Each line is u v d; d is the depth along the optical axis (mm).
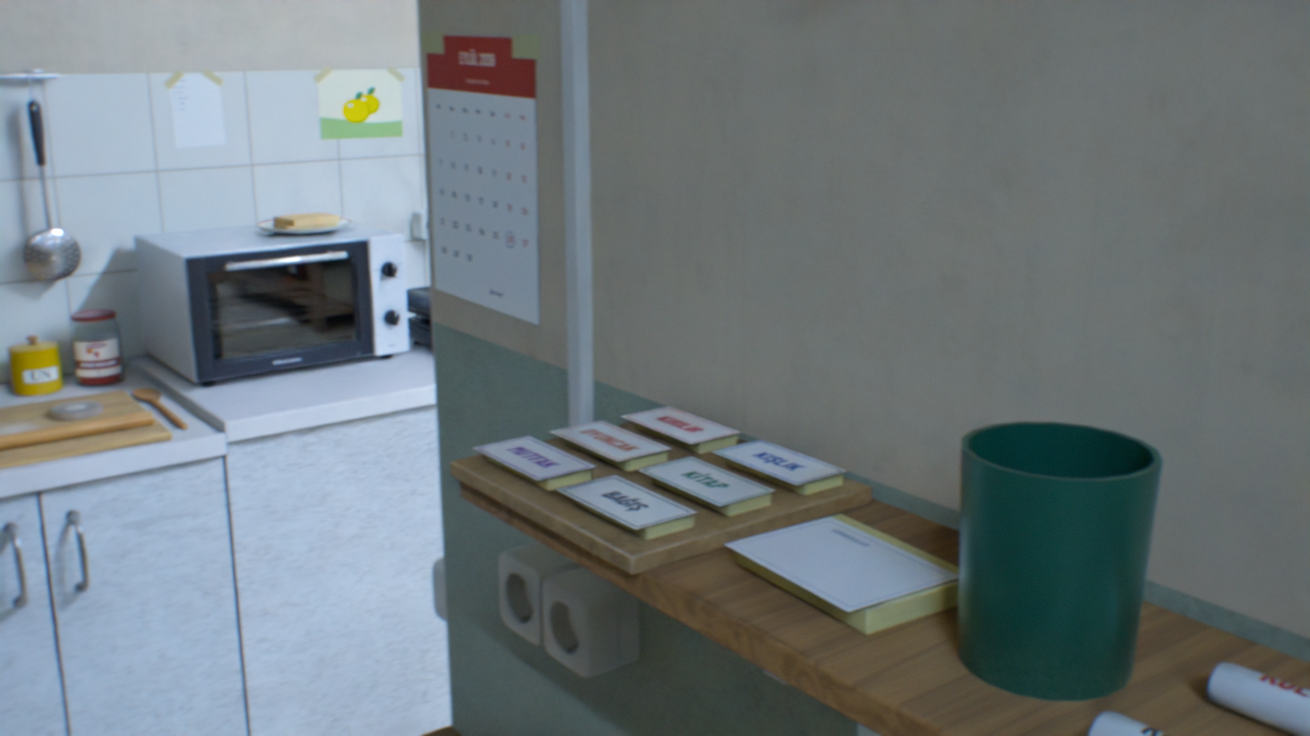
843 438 771
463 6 1052
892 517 726
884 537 665
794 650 571
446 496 1213
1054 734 501
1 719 2156
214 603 2340
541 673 1116
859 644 575
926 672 550
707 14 812
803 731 842
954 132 670
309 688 2489
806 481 728
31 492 2114
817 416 786
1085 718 512
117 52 2609
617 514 679
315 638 2476
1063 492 501
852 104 724
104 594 2218
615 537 672
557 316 1008
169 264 2473
